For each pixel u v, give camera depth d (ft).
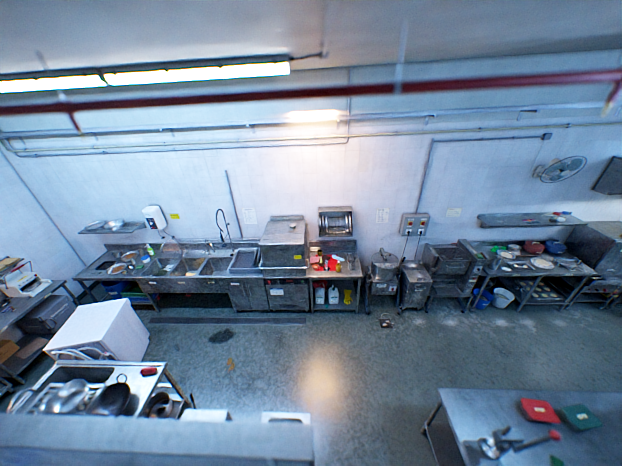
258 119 9.504
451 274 11.579
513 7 2.436
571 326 11.202
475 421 5.999
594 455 5.357
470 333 11.159
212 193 11.604
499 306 12.197
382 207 11.599
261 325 12.134
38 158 11.026
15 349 10.768
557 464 5.210
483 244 12.367
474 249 11.140
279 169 10.787
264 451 3.772
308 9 2.120
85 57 3.785
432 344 10.790
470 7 2.348
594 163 10.018
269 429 4.014
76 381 5.541
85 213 12.591
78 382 5.562
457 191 10.974
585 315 11.670
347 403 8.957
